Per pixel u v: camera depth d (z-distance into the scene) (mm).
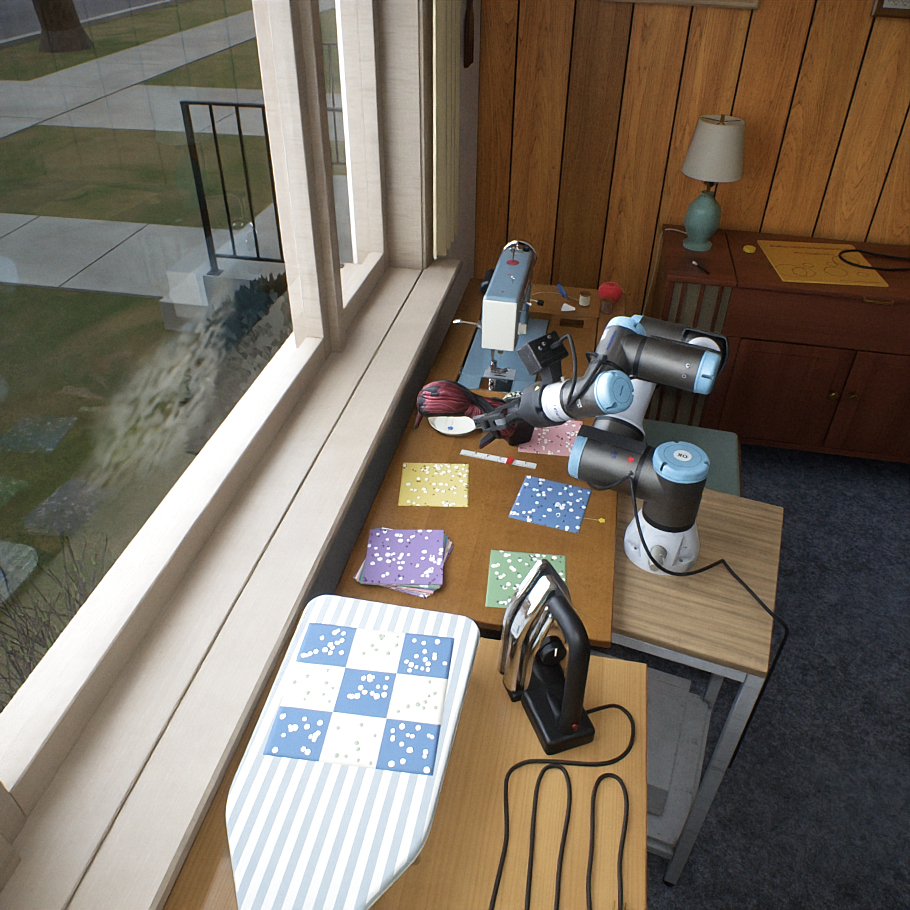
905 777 1774
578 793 923
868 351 2297
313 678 960
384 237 1937
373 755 876
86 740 899
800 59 2250
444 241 1981
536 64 2401
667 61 2324
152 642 1018
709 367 1087
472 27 2163
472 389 1693
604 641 1139
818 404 2425
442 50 1700
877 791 1746
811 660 2048
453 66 1822
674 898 1557
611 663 1080
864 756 1818
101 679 933
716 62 2299
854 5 2141
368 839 799
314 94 1331
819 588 2261
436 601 1196
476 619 1168
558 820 896
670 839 1509
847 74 2248
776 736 1863
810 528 2473
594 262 2756
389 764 868
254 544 1171
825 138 2365
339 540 1560
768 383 2415
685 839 1451
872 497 2603
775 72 2284
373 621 1037
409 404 2053
